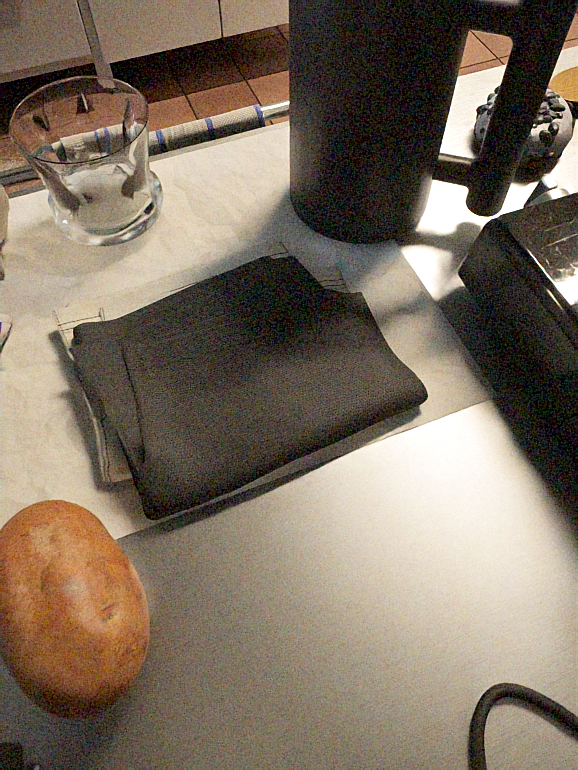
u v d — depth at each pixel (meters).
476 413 0.387
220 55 2.026
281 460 0.354
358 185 0.412
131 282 0.442
